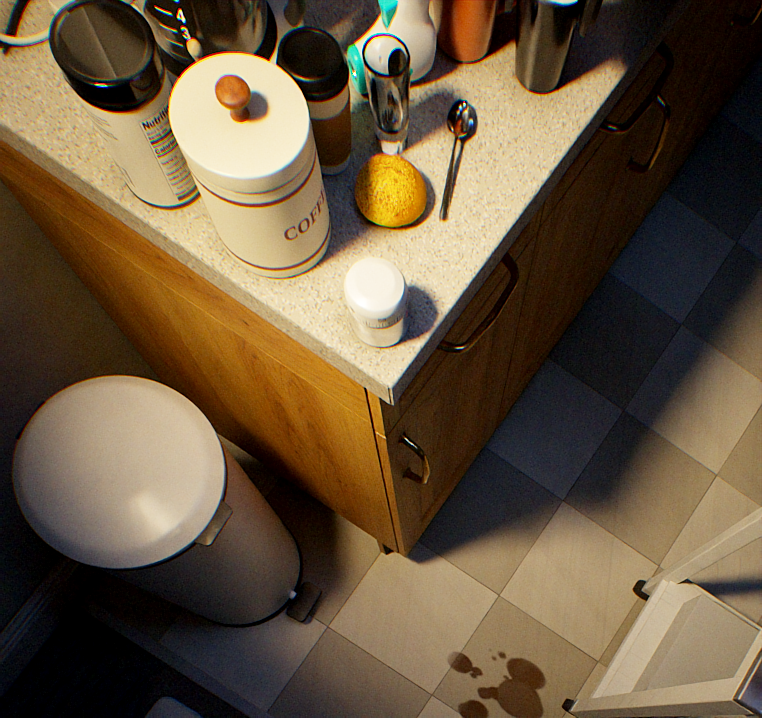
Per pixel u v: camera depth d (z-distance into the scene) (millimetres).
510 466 1613
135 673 1467
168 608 1488
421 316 670
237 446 1431
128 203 644
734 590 1655
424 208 669
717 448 1684
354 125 679
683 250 1721
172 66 626
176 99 530
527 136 701
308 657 1515
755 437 1699
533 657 1579
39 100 642
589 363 1662
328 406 855
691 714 855
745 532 1059
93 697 1452
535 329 1263
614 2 728
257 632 1507
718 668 1293
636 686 1353
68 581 1397
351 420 851
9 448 1073
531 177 698
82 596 1465
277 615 1515
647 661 1382
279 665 1506
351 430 887
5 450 1068
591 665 1595
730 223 1745
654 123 1114
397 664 1538
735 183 1757
